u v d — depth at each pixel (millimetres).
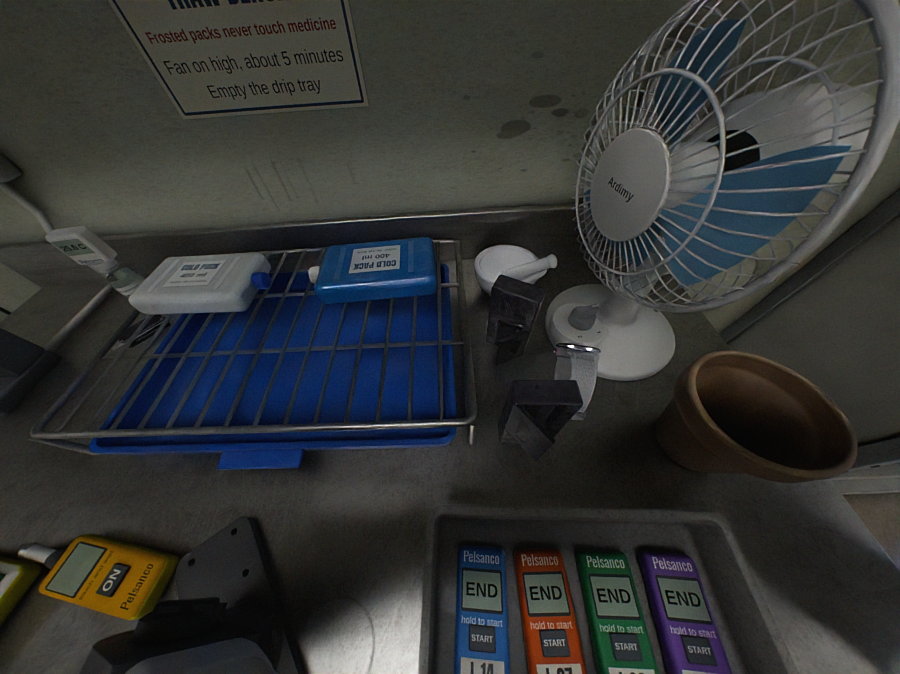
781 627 212
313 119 344
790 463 218
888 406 452
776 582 228
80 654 223
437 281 336
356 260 345
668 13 276
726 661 192
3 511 292
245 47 289
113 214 435
